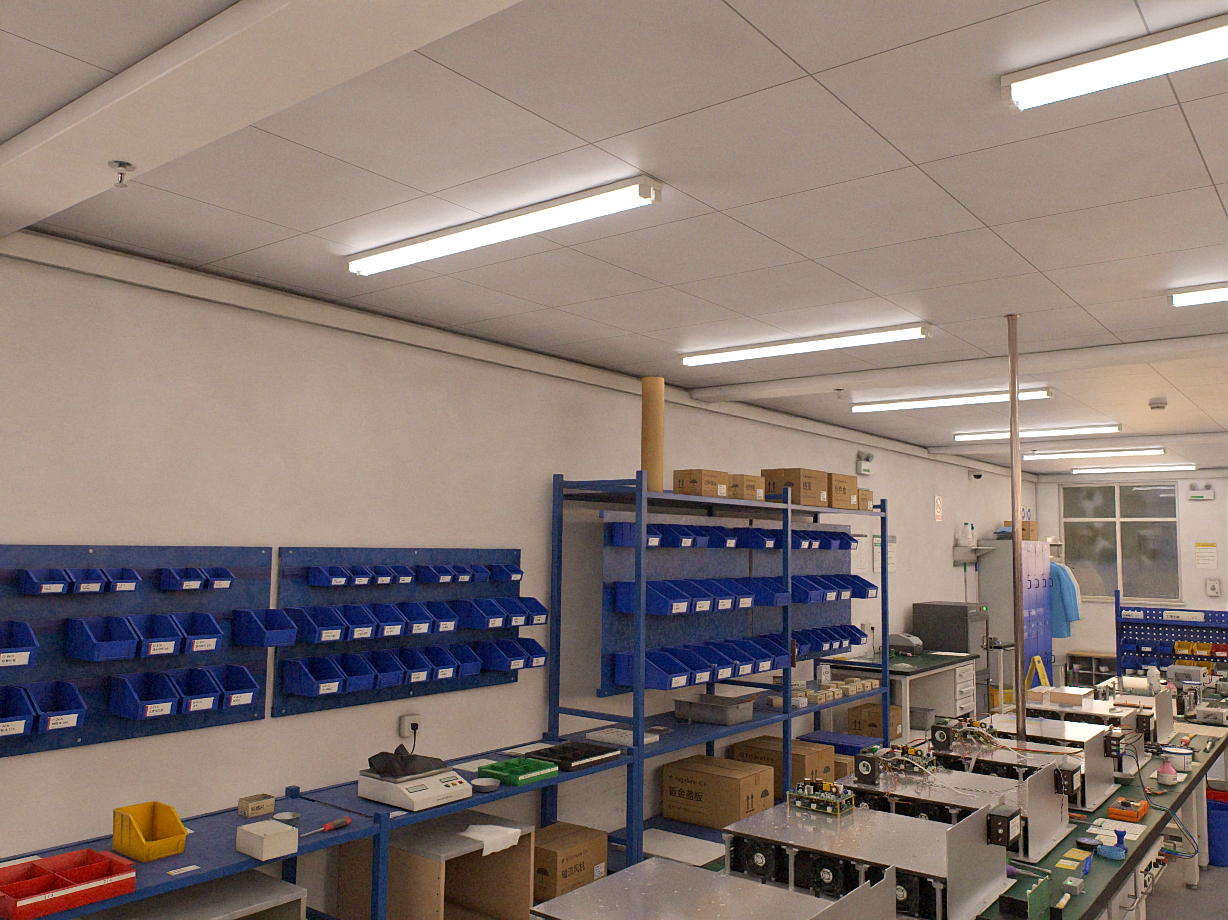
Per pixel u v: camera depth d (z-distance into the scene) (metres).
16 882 2.742
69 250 3.215
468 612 4.443
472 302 4.023
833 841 2.519
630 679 4.820
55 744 3.134
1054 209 2.833
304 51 1.857
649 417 4.961
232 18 1.805
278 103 2.080
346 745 4.039
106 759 3.278
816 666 7.281
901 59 1.979
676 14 1.823
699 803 5.462
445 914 4.030
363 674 3.910
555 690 4.944
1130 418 7.217
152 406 3.454
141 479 3.412
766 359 5.152
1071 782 2.994
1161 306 3.930
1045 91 1.996
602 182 2.673
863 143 2.391
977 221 2.946
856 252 3.271
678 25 1.862
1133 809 3.210
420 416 4.431
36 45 1.972
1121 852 2.800
